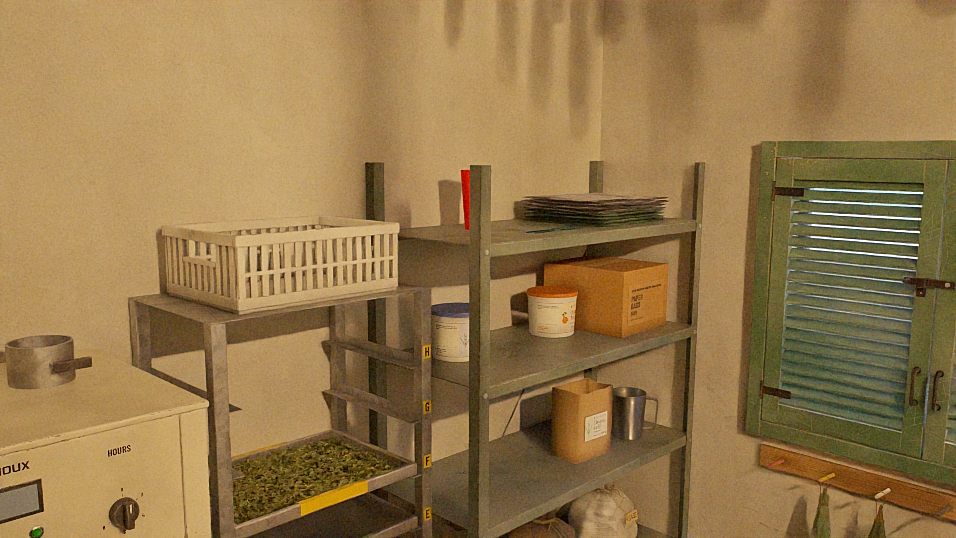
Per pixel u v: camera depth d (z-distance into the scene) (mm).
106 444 1183
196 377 1815
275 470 1841
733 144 2457
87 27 1571
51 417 1202
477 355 1861
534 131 2547
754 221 2434
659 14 2589
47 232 1560
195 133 1751
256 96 1845
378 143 2111
